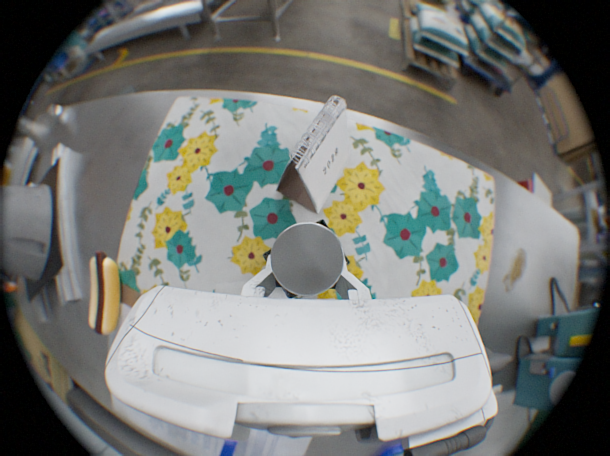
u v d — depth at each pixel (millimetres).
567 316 180
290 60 1321
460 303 103
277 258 113
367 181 305
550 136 1271
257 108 322
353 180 305
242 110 322
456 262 288
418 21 972
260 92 1277
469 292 282
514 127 1274
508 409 240
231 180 306
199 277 288
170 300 101
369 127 317
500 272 285
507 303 277
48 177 270
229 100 326
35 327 263
